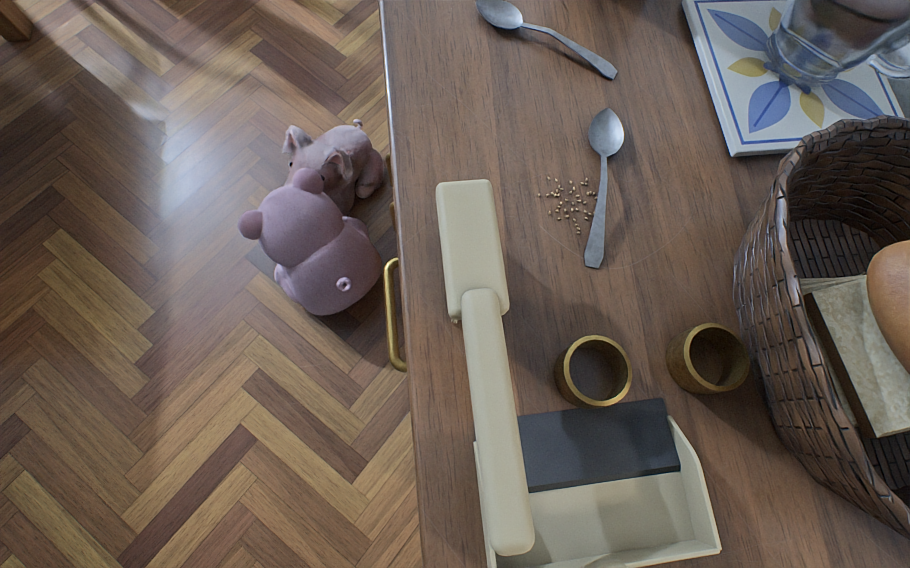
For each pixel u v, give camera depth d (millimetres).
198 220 1240
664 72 429
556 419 327
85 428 1069
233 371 1131
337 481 1075
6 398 1076
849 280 328
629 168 395
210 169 1287
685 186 394
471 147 390
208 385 1117
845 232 385
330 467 1082
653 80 425
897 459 331
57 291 1157
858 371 295
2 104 1299
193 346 1141
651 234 378
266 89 1377
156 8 1435
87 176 1254
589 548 302
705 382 316
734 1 446
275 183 1288
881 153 334
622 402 335
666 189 391
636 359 345
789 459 332
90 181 1250
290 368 1143
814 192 360
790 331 280
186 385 1113
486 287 290
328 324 1182
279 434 1096
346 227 1071
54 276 1168
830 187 357
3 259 1171
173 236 1221
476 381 263
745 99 411
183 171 1279
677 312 359
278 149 1321
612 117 402
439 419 322
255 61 1404
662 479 317
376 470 1088
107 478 1042
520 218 373
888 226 372
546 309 352
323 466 1082
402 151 384
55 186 1239
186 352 1136
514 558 297
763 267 309
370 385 1145
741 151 395
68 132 1289
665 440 325
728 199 393
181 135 1311
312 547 1031
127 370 1114
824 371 258
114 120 1310
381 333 1185
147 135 1304
